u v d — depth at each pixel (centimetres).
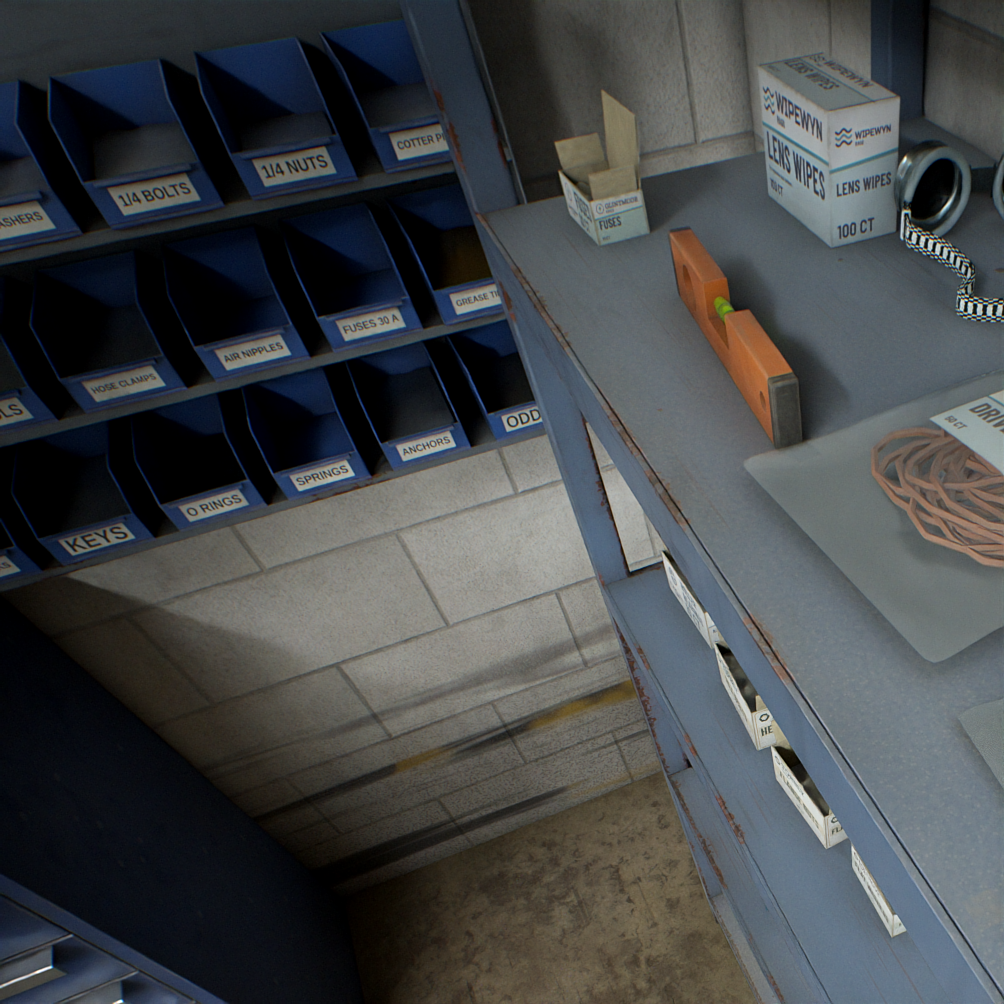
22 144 85.5
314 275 104.1
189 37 85.8
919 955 75.1
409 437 106.0
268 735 149.9
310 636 139.8
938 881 33.3
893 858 34.7
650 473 49.4
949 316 58.9
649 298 61.5
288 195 84.6
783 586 43.4
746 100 112.2
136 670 130.8
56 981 106.9
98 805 115.1
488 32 95.9
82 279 95.0
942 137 77.9
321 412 115.5
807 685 39.4
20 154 85.9
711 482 48.6
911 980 73.8
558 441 88.5
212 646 133.5
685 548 47.8
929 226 65.8
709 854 129.2
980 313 57.9
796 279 62.6
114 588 120.8
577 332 58.9
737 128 114.1
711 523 46.5
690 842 155.7
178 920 121.8
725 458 49.9
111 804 118.2
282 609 134.3
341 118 95.3
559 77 101.7
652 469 49.6
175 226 82.5
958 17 72.5
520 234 68.3
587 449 90.6
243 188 85.2
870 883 75.7
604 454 139.9
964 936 32.0
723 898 173.9
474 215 71.9
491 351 119.7
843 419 51.9
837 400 53.2
